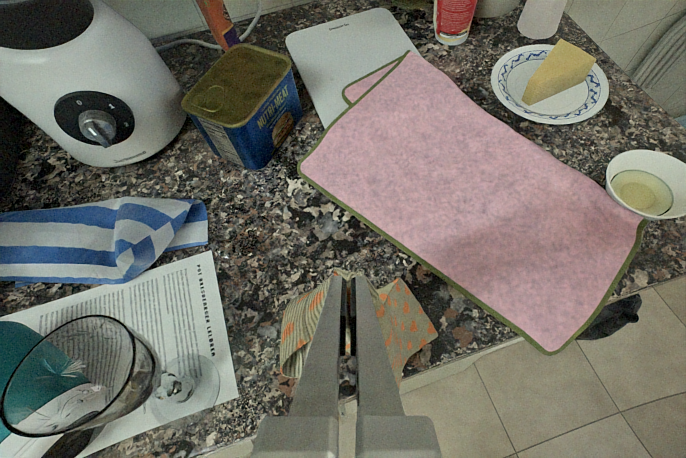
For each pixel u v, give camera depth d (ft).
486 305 1.336
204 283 1.438
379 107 1.677
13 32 1.269
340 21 1.989
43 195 1.662
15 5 1.231
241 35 2.073
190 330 1.361
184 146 1.744
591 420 3.766
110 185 1.668
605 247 1.400
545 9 1.789
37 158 1.756
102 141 1.432
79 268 1.425
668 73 3.781
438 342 1.297
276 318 1.364
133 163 1.716
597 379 3.924
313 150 1.674
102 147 1.561
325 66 1.844
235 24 2.119
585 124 1.678
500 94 1.717
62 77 1.341
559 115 1.662
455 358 1.277
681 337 4.071
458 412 3.858
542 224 1.451
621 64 3.681
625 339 4.083
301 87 1.873
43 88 1.353
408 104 1.682
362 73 1.810
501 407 3.857
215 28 1.675
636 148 1.607
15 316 1.423
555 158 1.574
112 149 1.579
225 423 1.221
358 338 0.386
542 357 4.047
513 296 1.340
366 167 1.626
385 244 1.471
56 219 1.475
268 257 1.473
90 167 1.719
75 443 1.114
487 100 1.770
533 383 3.940
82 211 1.509
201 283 1.439
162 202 1.492
